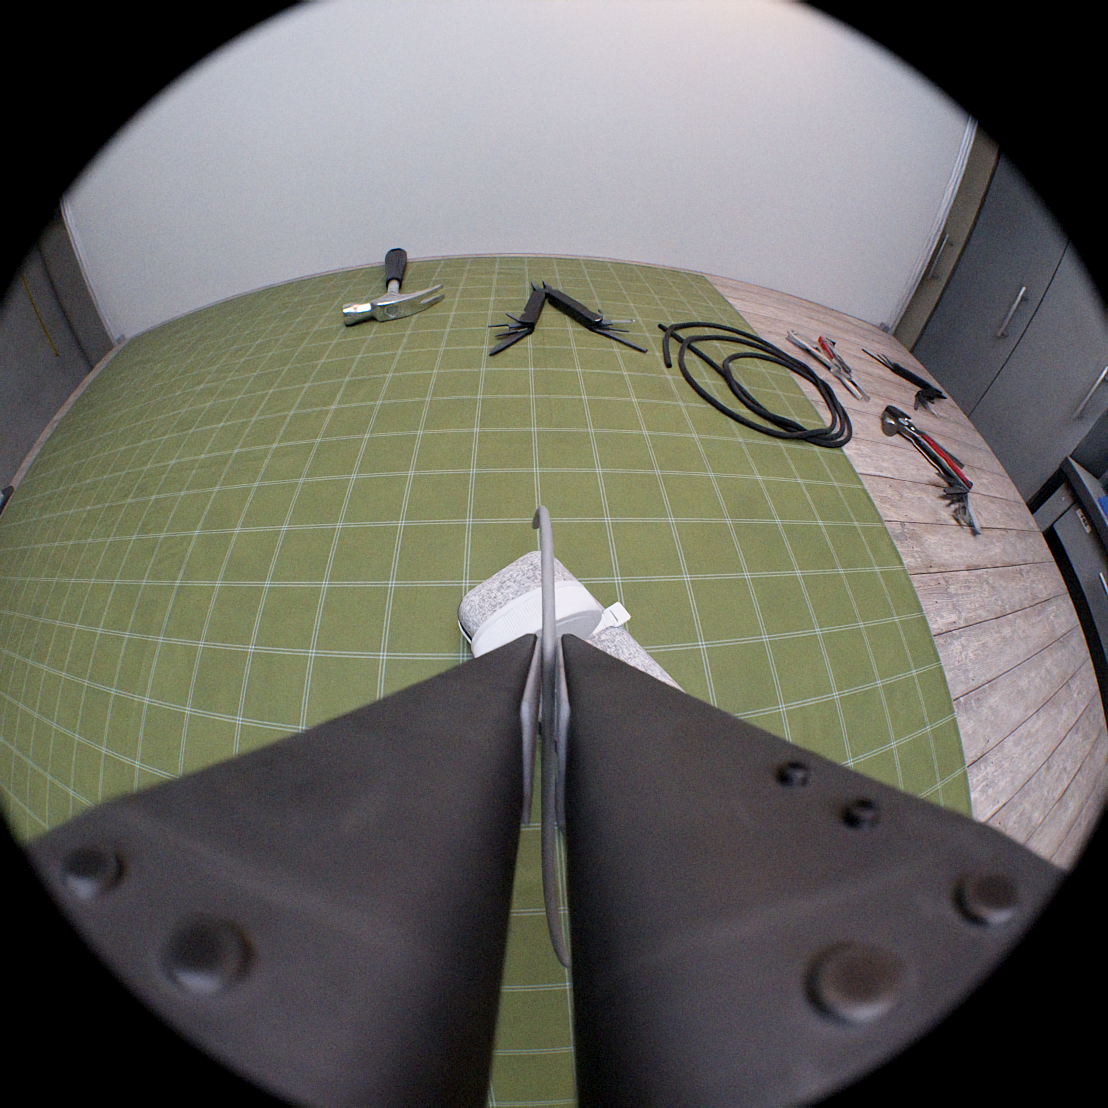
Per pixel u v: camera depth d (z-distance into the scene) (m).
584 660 0.077
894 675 0.229
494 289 0.494
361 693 0.208
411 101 0.332
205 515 0.264
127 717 0.169
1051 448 0.429
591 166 0.464
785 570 0.272
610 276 0.554
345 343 0.405
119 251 0.341
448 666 0.222
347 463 0.299
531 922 0.150
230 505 0.271
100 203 0.224
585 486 0.299
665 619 0.246
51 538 0.232
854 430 0.389
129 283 0.414
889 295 0.598
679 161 0.446
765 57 0.236
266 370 0.378
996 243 0.385
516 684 0.063
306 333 0.424
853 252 0.535
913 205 0.394
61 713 0.150
